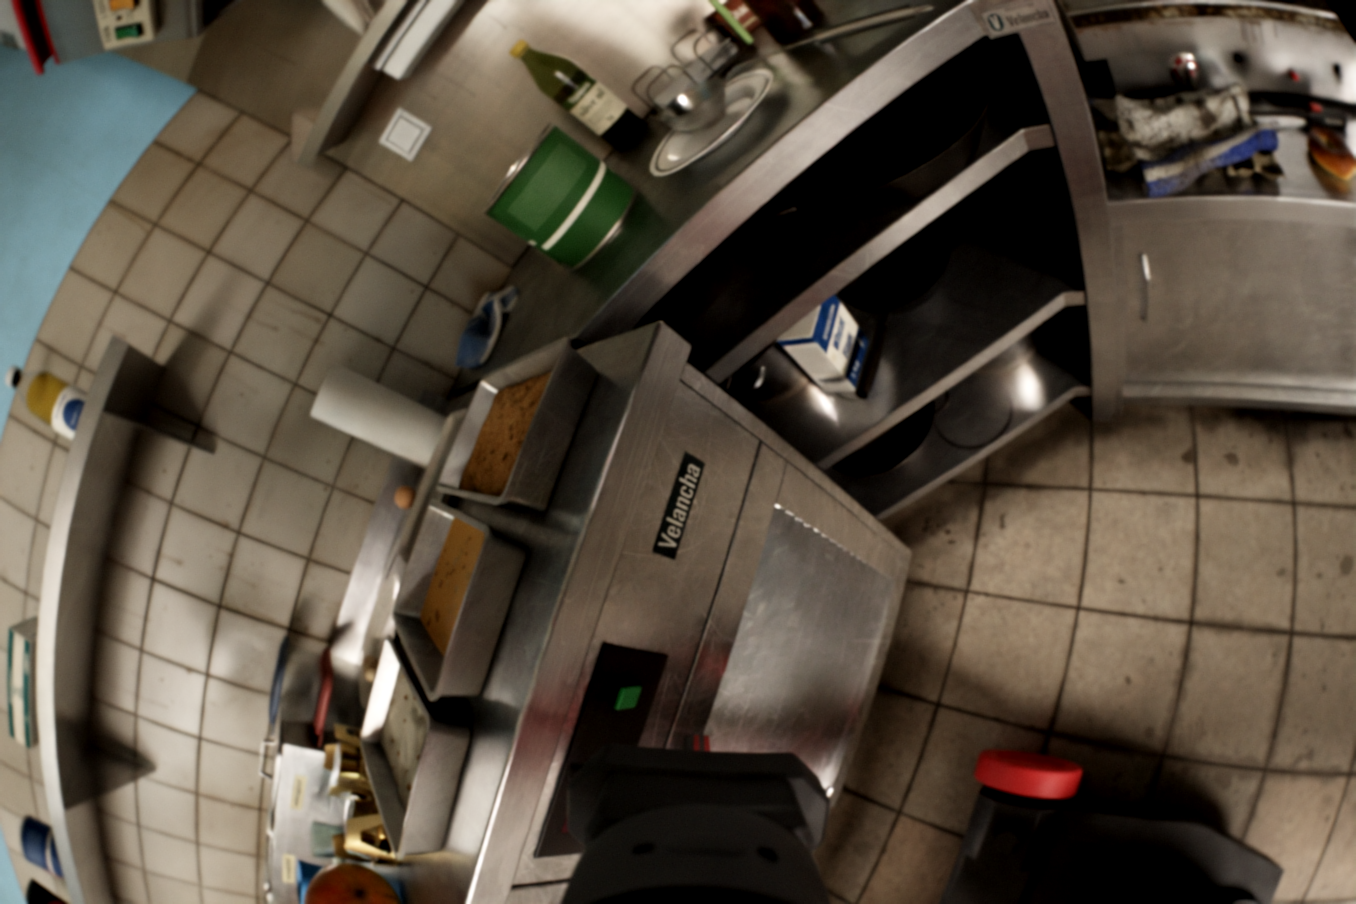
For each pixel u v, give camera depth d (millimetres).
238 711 631
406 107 653
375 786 387
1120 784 474
